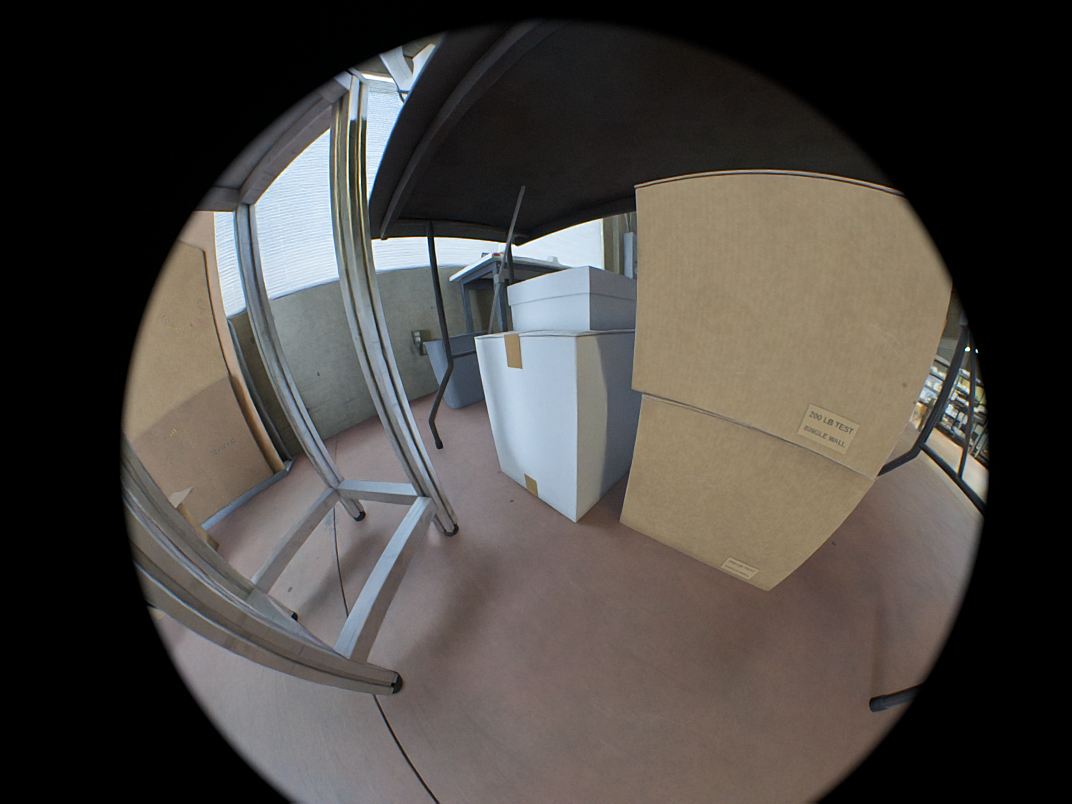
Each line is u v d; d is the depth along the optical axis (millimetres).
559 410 372
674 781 88
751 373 196
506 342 385
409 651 256
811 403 153
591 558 422
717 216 130
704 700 174
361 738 111
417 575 386
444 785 90
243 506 494
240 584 140
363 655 166
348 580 349
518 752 146
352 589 333
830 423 140
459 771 112
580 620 319
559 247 1876
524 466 555
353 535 459
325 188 381
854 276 63
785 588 276
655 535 434
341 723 117
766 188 76
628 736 157
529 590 370
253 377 565
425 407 1274
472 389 1177
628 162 262
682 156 201
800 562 224
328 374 942
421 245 1031
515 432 510
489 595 361
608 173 316
